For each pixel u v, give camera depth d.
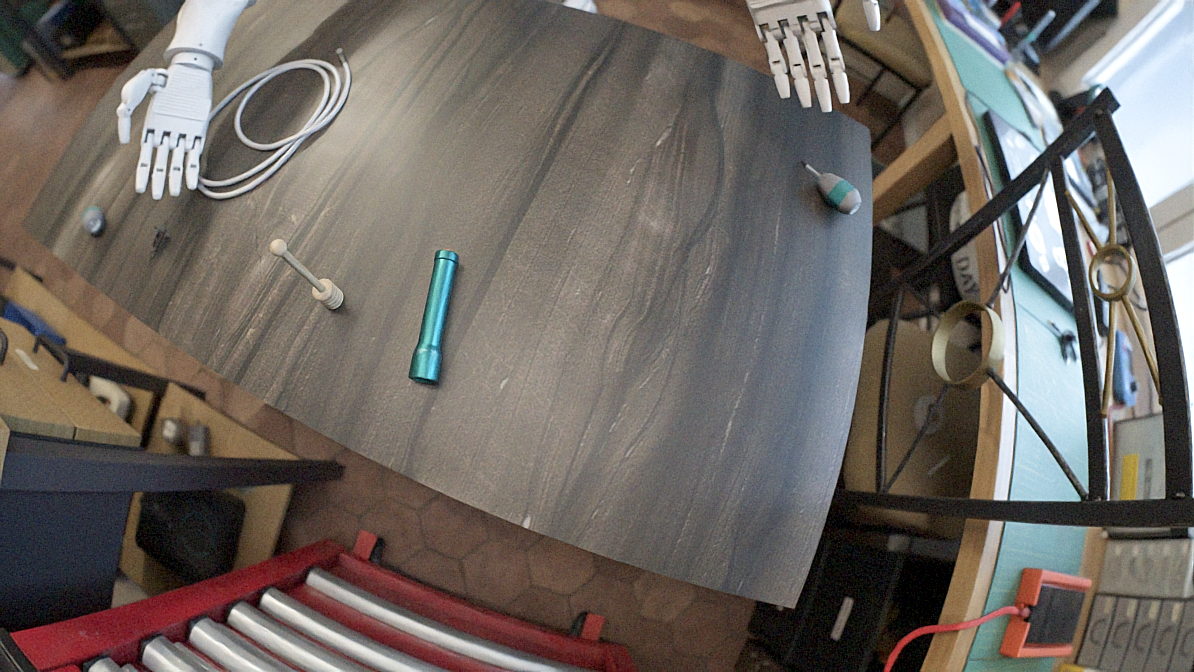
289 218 0.395
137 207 0.402
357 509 0.991
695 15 1.496
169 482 0.426
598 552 0.325
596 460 0.344
